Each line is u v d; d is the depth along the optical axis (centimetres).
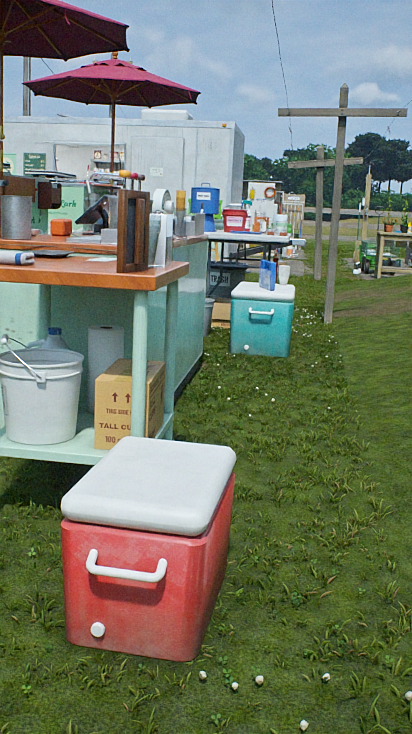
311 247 2118.6
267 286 464.9
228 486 166.7
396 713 130.5
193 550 137.1
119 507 138.7
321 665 144.2
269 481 241.1
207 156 1179.5
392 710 131.3
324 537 203.0
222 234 517.7
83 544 141.0
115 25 471.7
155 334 271.9
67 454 197.3
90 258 231.1
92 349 231.4
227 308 555.3
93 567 137.6
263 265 473.9
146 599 141.1
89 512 139.4
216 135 1170.8
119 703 130.1
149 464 160.3
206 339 509.5
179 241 308.6
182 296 329.2
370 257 1317.6
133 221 186.6
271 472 252.7
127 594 141.7
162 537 138.2
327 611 164.5
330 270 600.4
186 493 144.8
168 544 137.4
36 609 159.5
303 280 1016.5
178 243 306.5
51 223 291.5
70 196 672.8
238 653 147.1
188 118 1250.0
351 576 181.3
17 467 245.5
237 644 150.2
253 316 454.7
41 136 1210.1
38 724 123.5
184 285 332.6
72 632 146.5
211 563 149.4
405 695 132.5
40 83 722.2
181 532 136.9
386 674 142.0
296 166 996.8
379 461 269.4
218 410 325.3
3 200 245.4
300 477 248.1
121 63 701.8
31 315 249.5
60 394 200.5
